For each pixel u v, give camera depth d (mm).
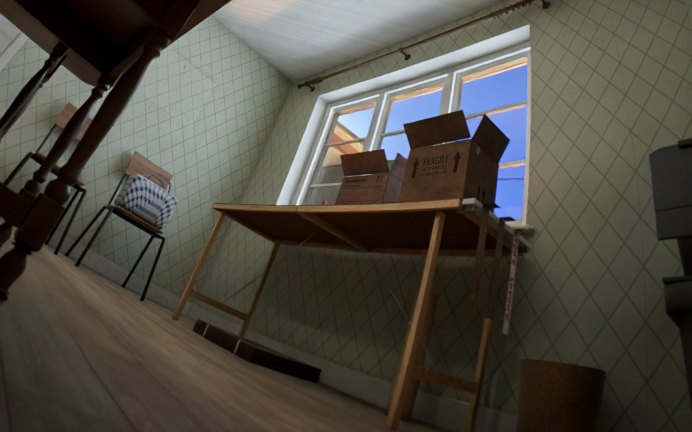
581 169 1562
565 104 1843
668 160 805
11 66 2704
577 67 1921
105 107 773
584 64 1897
